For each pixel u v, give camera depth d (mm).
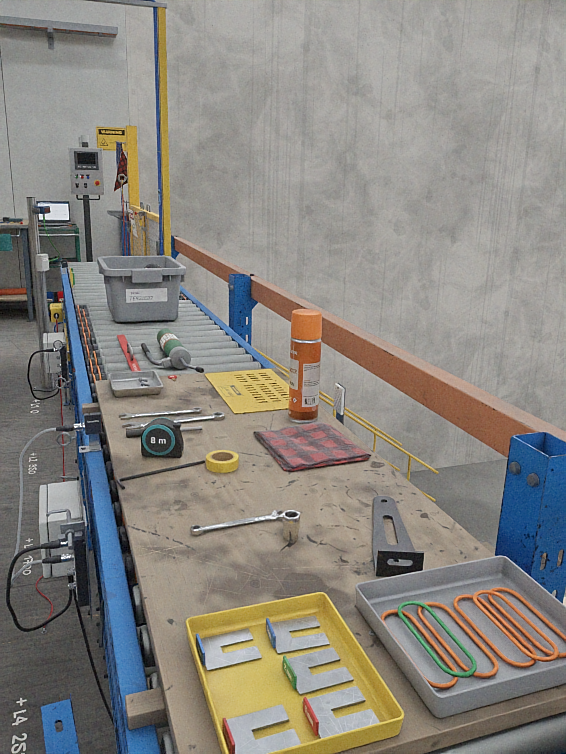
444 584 832
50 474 3081
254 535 943
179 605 786
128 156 5791
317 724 599
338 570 865
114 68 6365
